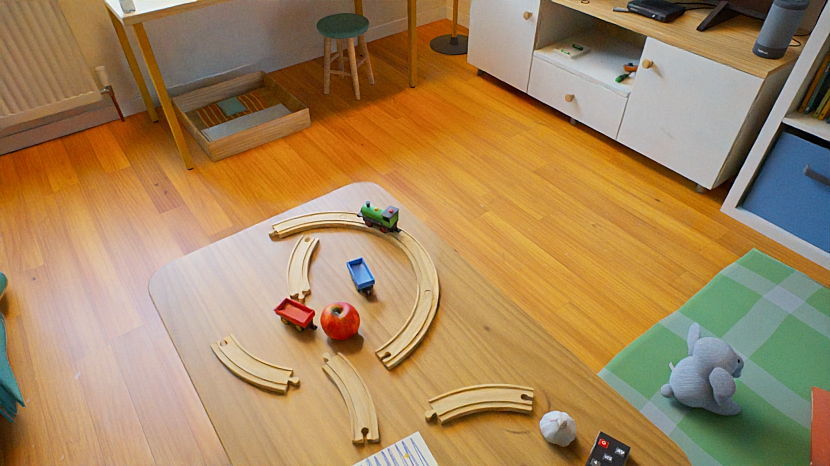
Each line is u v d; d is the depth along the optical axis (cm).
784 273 161.1
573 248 171.3
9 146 217.9
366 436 79.0
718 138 172.2
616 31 228.8
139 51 228.4
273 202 191.7
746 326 146.8
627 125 198.7
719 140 172.2
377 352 88.9
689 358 126.9
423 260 104.1
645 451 76.5
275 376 85.5
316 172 204.8
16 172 208.7
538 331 92.5
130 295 160.2
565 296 156.5
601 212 184.1
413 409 82.1
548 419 76.7
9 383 123.8
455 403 81.3
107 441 126.3
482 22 238.8
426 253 105.6
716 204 186.0
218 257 107.6
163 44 232.6
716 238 173.4
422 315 94.1
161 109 243.3
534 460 75.9
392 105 241.8
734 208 178.7
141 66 232.2
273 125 217.9
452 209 186.8
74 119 226.9
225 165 209.4
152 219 186.1
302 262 104.4
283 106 236.0
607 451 74.9
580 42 226.5
